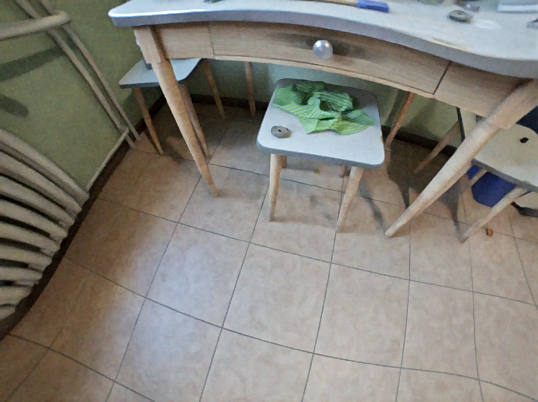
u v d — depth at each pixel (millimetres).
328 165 1090
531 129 693
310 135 565
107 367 650
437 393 616
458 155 466
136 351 687
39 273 635
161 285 811
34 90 624
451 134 774
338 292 807
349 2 311
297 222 944
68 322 714
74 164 838
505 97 317
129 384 629
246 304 787
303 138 559
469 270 829
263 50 394
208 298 794
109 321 730
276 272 844
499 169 532
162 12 318
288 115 602
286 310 778
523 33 291
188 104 838
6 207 520
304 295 804
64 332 696
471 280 808
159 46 416
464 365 653
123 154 1123
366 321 755
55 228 666
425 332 722
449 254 868
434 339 707
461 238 878
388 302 785
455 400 603
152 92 1220
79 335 695
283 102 627
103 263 842
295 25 337
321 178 1052
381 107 1068
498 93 316
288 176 1056
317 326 751
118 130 1053
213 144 1157
